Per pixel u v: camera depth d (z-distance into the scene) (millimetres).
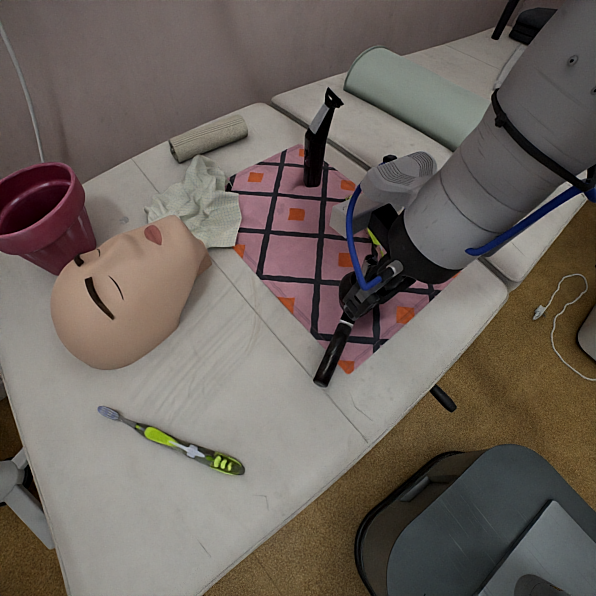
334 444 352
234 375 391
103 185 559
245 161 587
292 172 571
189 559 289
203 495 322
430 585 525
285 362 400
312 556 776
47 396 367
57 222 366
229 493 324
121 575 280
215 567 289
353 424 363
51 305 347
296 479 333
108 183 561
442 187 226
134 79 620
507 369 1043
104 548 291
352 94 726
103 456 336
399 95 648
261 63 790
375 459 908
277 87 883
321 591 734
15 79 493
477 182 196
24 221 430
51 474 323
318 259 476
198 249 409
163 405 370
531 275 1247
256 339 415
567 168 151
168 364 395
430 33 1102
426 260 262
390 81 654
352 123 659
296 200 535
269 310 435
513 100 151
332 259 477
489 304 446
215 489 325
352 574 753
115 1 505
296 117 683
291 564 765
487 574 533
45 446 337
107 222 512
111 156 713
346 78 709
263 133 633
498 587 517
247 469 337
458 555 548
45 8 462
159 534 299
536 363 1053
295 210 522
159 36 588
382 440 935
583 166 147
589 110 126
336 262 474
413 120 651
